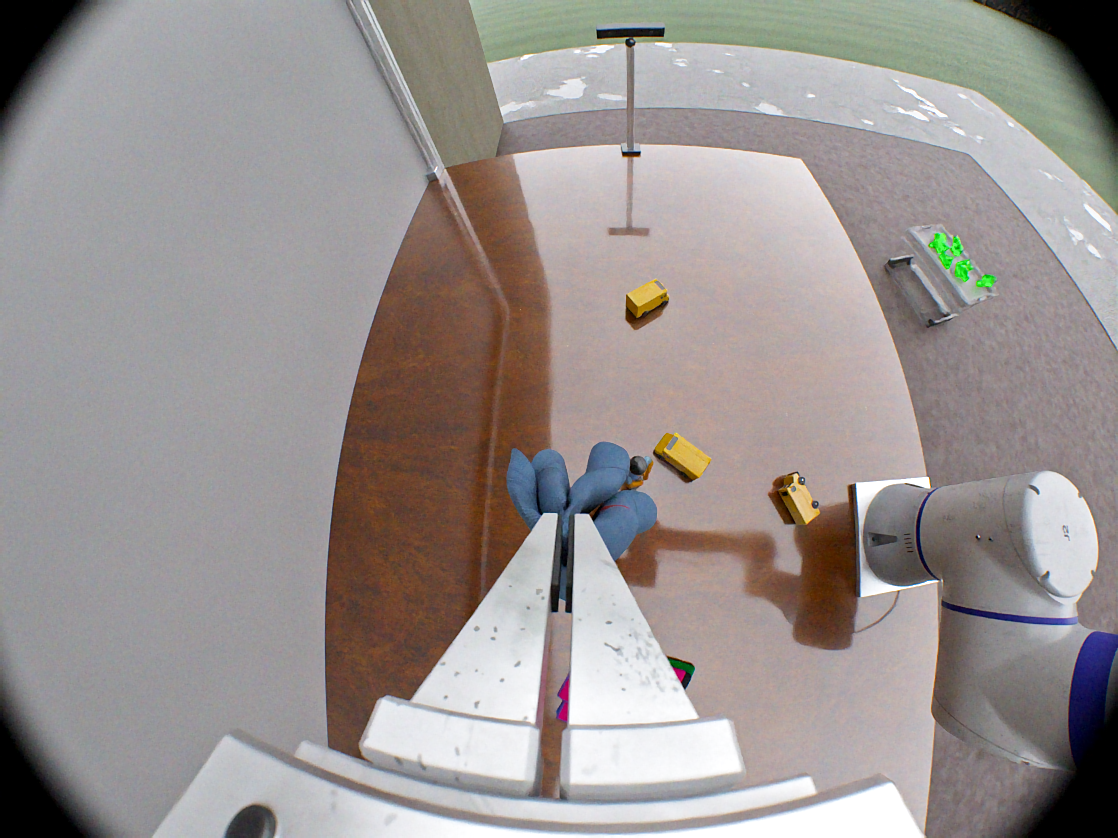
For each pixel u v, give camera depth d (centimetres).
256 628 38.5
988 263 129.7
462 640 6.2
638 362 62.4
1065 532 15.7
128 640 19.6
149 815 14.4
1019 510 18.7
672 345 62.5
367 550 58.6
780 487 51.3
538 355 65.9
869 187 163.7
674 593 49.1
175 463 29.6
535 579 8.3
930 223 146.9
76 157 13.7
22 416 13.0
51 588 13.8
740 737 38.2
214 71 23.9
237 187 34.0
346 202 60.2
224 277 35.6
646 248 70.9
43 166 11.4
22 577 11.7
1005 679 15.3
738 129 197.9
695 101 218.5
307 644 48.6
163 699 21.2
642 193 77.5
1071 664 10.9
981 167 159.7
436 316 73.2
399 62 82.5
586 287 69.5
